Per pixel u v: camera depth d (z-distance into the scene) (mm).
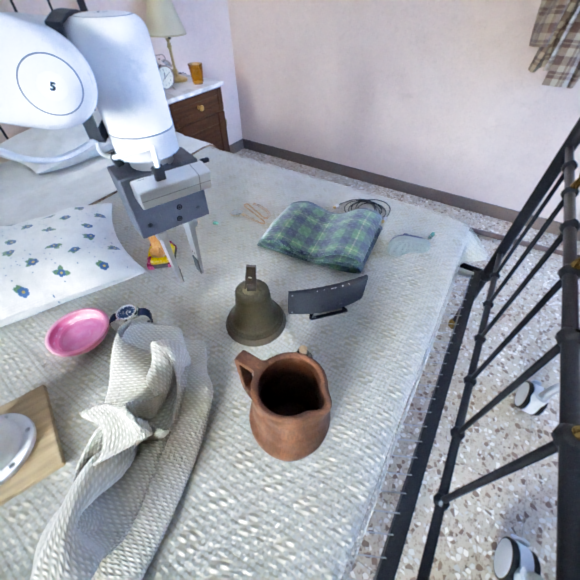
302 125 2293
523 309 1442
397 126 1949
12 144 1221
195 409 542
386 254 878
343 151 2247
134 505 439
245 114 2502
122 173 380
